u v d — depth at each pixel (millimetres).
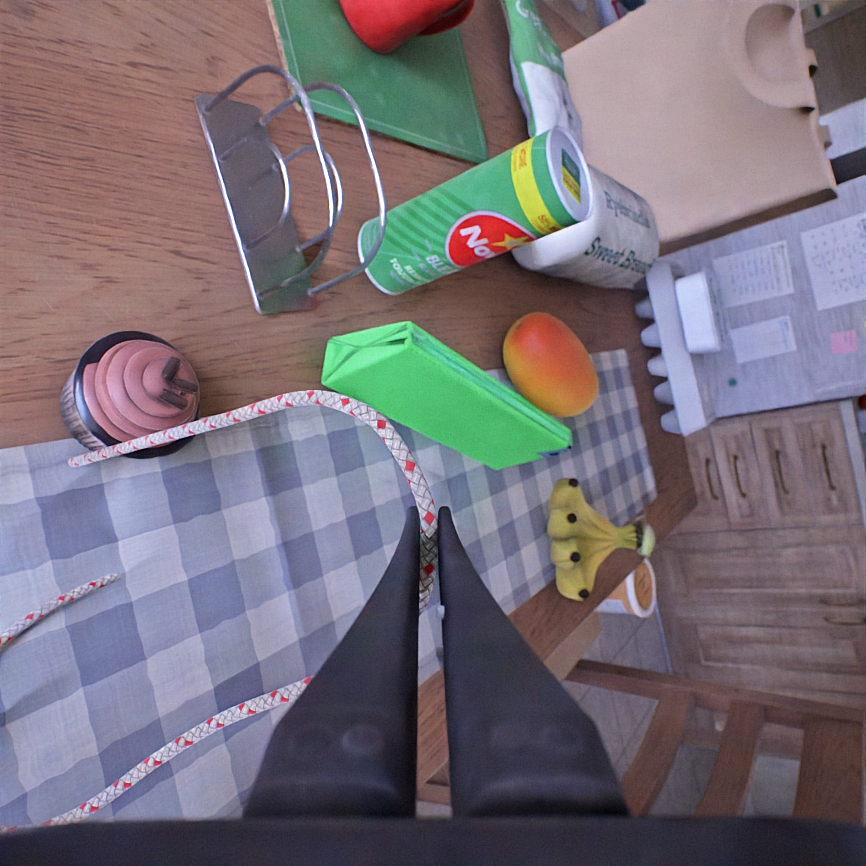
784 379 2261
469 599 114
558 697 83
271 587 391
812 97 693
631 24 826
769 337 2267
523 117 806
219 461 377
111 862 55
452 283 612
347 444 463
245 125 432
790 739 2550
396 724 79
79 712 296
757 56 759
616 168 878
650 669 2712
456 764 80
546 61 782
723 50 777
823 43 4630
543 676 88
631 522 870
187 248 384
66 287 324
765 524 2479
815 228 2133
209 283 393
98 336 333
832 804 823
